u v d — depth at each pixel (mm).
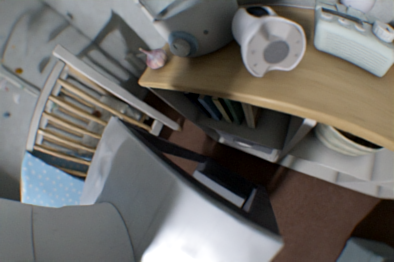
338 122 103
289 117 394
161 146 404
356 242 178
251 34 104
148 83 290
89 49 787
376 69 64
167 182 145
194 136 965
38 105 243
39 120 258
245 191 555
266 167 680
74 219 96
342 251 222
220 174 638
